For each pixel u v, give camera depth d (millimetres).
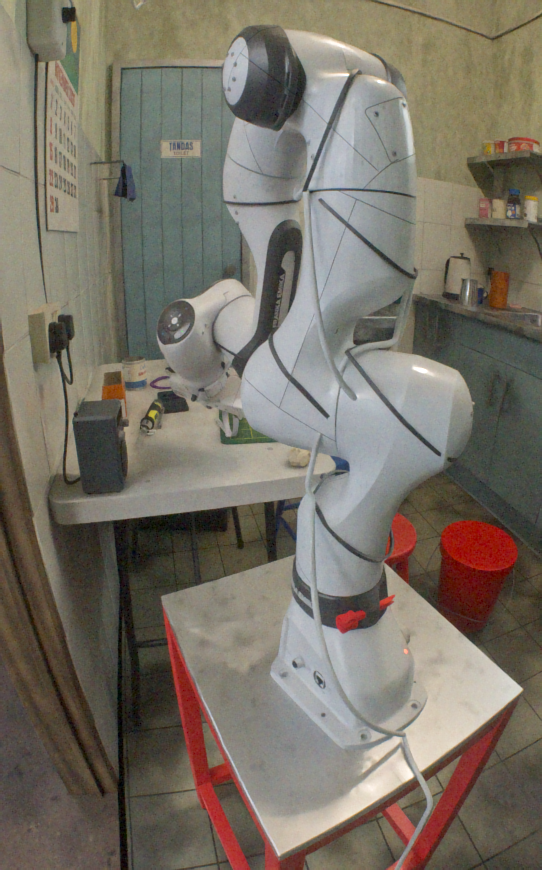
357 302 399
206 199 2071
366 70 400
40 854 748
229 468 898
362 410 419
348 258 382
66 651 765
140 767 1002
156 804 909
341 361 431
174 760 1032
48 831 798
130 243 2047
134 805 899
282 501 1809
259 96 380
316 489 501
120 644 1398
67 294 1077
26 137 652
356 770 431
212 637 620
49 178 826
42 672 732
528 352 1715
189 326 676
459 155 2319
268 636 624
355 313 417
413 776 416
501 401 1857
